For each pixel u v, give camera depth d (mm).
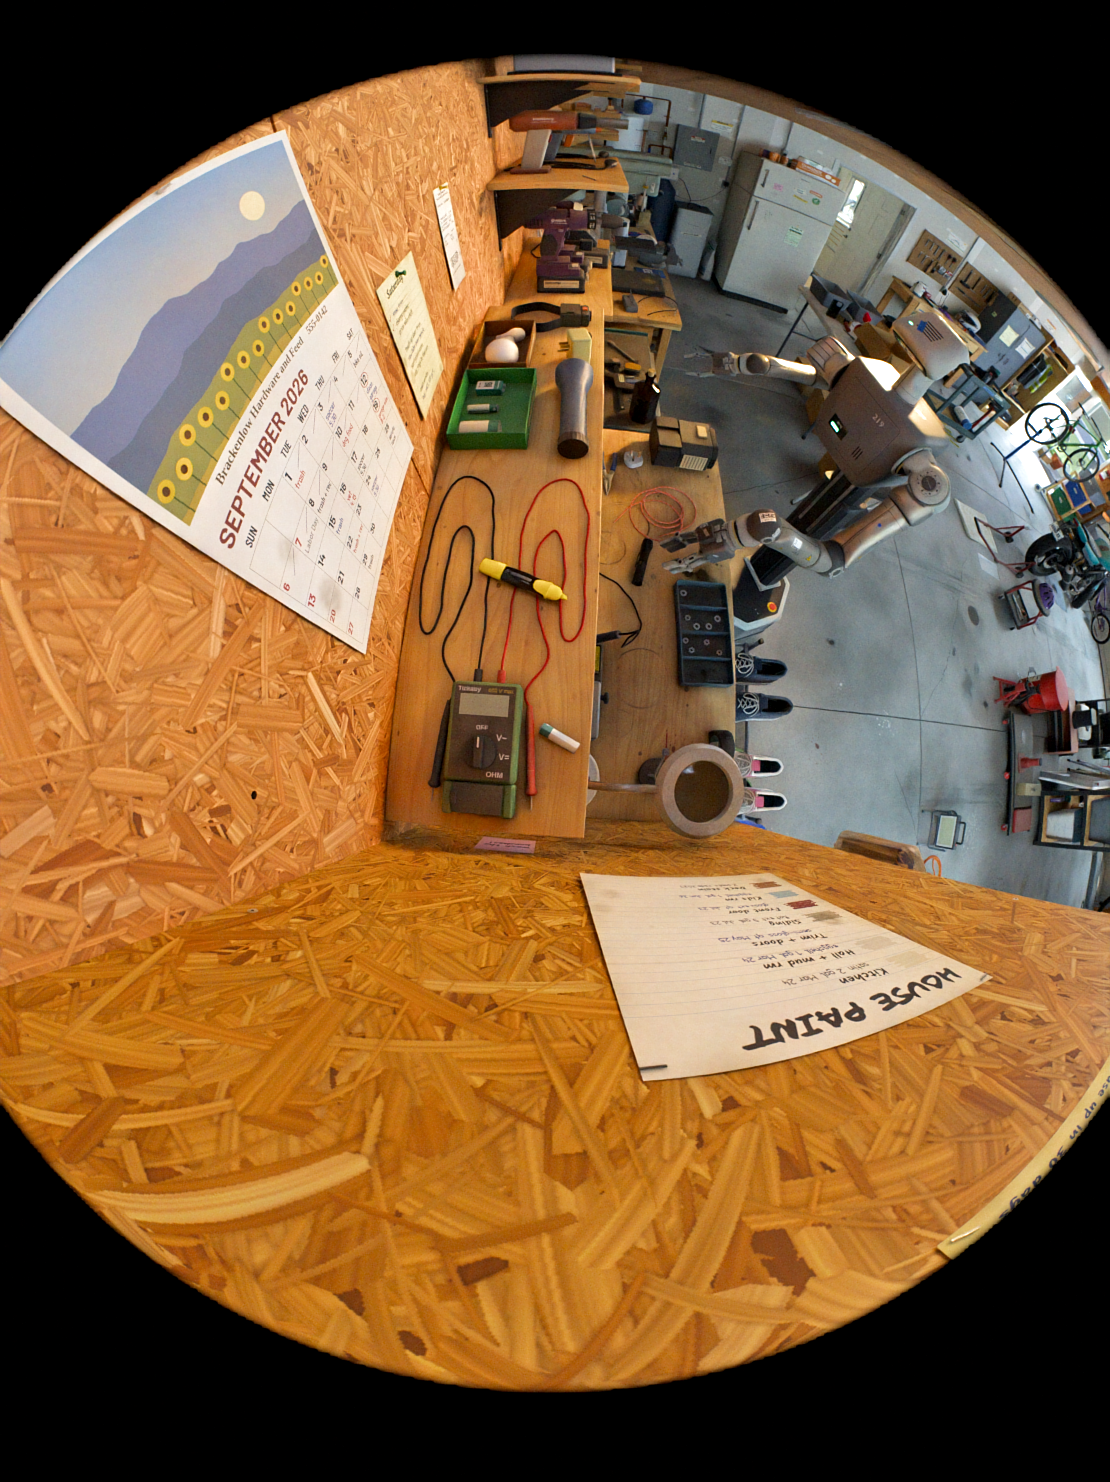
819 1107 76
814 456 2012
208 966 126
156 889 138
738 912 277
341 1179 50
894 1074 78
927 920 209
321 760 319
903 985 134
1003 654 1871
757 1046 117
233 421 150
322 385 217
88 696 102
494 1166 66
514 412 524
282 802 262
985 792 1761
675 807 555
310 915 214
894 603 1896
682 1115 87
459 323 454
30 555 58
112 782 116
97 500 85
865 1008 125
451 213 267
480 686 440
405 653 482
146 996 86
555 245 533
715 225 1751
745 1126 77
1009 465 2032
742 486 1968
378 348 274
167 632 147
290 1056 92
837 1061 97
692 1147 72
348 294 193
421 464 456
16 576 54
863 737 1807
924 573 1926
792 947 205
